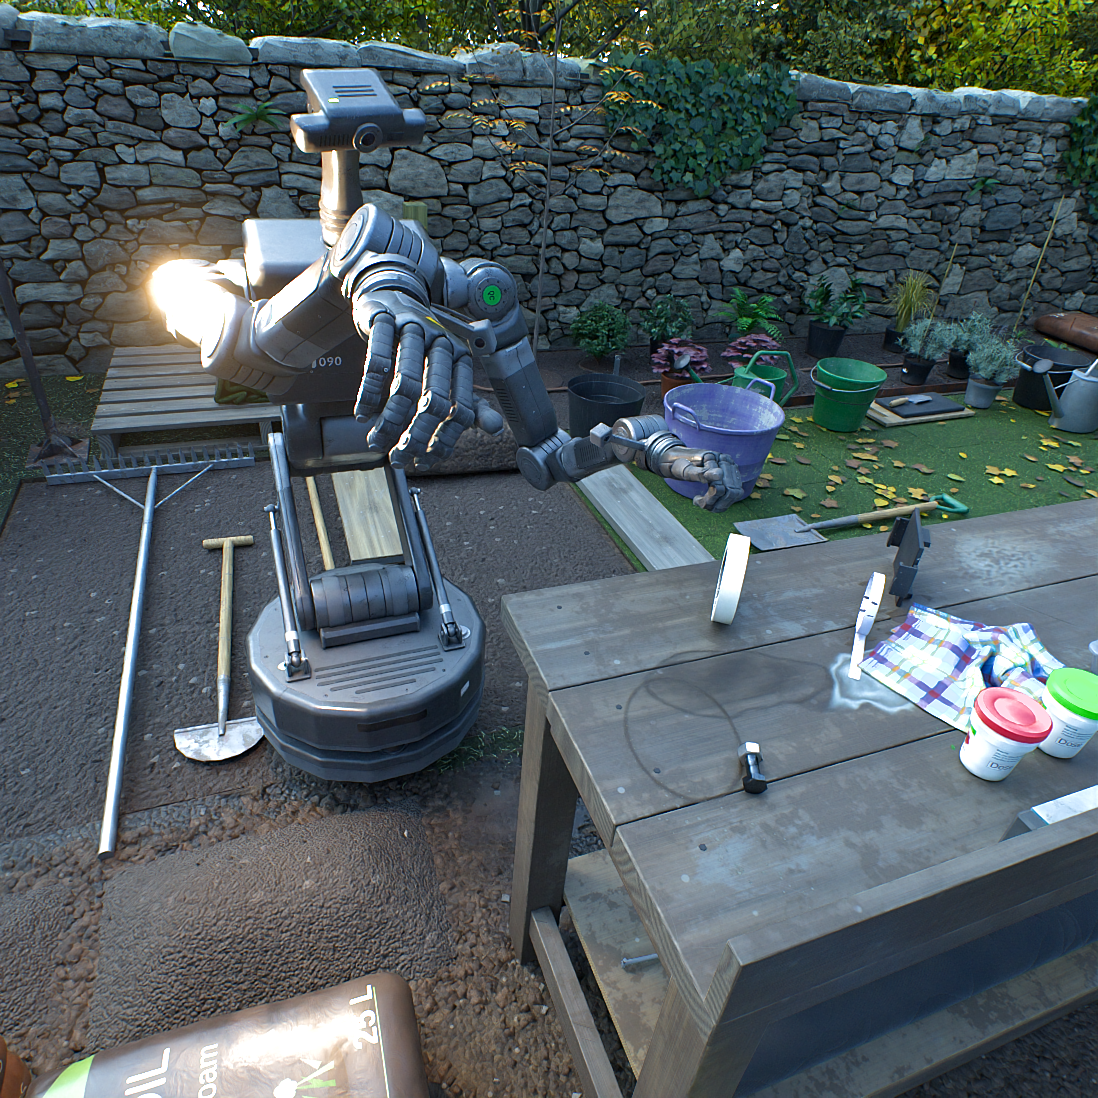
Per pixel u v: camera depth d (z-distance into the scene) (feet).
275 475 5.466
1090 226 17.233
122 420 9.162
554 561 8.236
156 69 10.062
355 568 6.033
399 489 5.661
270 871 4.534
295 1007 3.558
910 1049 3.674
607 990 3.803
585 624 3.128
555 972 3.923
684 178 13.108
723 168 13.263
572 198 12.955
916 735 2.735
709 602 3.318
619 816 2.350
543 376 12.711
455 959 4.519
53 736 5.775
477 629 5.513
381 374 1.589
